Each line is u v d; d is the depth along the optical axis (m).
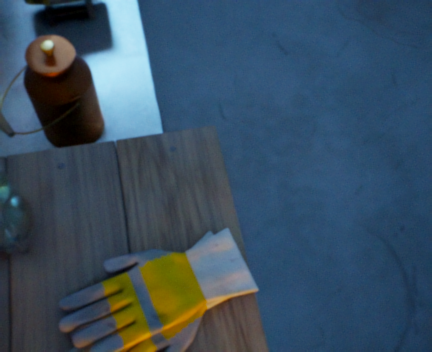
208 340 0.825
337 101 2.111
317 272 1.802
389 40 2.252
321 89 2.134
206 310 0.844
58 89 1.062
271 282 1.781
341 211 1.903
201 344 0.822
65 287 0.854
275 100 2.105
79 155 0.959
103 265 0.848
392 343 1.711
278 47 2.221
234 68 2.167
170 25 2.254
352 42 2.243
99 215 0.909
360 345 1.704
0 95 1.274
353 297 1.769
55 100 1.071
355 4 2.334
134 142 0.974
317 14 2.305
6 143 1.218
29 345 0.815
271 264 1.808
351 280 1.794
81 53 1.337
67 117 1.114
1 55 1.324
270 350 1.687
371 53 2.220
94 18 1.381
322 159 1.994
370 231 1.873
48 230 0.895
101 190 0.930
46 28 1.366
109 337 0.803
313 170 1.972
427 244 1.860
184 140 0.979
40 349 0.813
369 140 2.037
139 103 1.278
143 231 0.899
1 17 1.375
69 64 1.037
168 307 0.820
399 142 2.037
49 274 0.863
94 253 0.880
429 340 1.720
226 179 0.947
